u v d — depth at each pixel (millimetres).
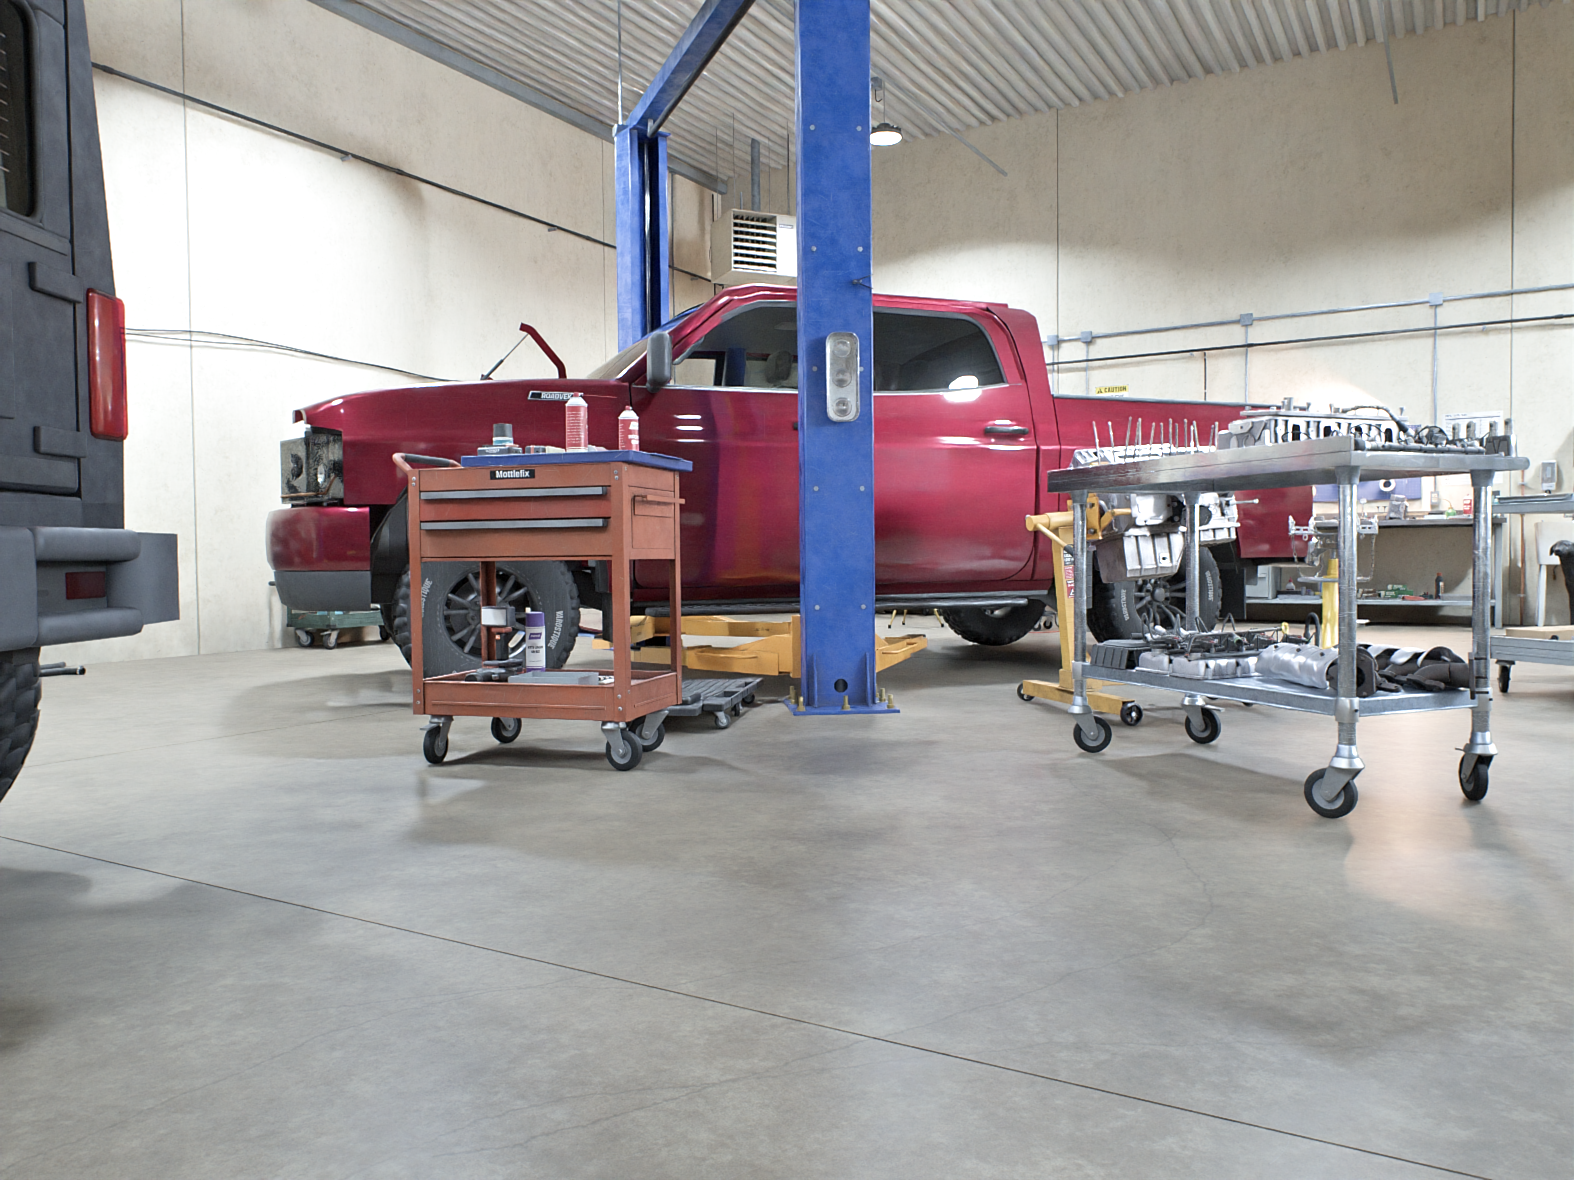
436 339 10022
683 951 1944
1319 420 3077
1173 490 3879
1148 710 4799
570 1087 1451
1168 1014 1659
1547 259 9605
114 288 2361
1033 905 2176
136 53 7755
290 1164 1274
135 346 7762
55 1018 1688
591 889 2312
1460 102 9888
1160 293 11220
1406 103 10096
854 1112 1378
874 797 3152
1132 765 3578
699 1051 1552
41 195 2140
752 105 11461
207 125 8194
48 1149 1312
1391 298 10203
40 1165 1278
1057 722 4492
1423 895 2212
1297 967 1839
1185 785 3267
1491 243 9805
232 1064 1528
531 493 3574
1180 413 6529
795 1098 1416
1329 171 10425
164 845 2706
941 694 5414
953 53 10336
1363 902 2172
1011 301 11995
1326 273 10464
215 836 2789
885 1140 1312
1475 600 2983
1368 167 10263
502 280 10701
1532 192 9644
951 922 2081
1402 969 1826
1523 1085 1429
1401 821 2810
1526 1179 1217
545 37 9941
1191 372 11095
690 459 5447
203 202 8172
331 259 9093
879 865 2466
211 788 3375
